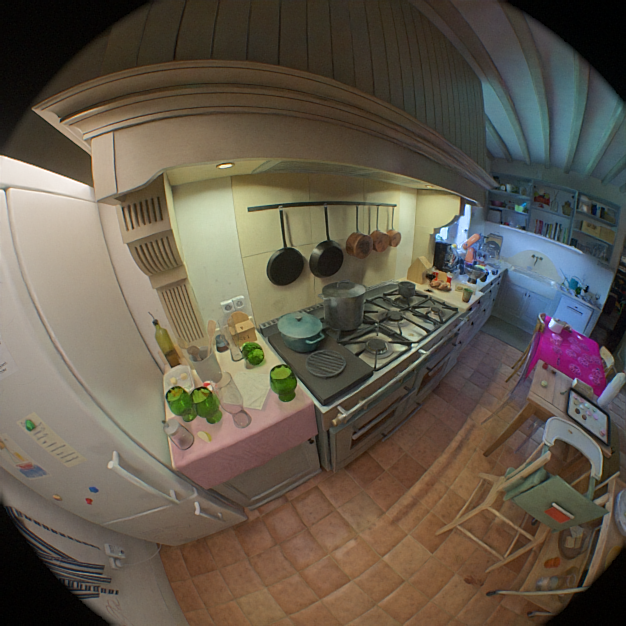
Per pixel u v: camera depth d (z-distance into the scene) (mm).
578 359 913
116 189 219
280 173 891
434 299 1570
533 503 388
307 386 859
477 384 1815
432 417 1576
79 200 296
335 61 295
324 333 1155
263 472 854
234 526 866
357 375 874
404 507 979
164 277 649
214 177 723
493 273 2104
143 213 378
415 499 1014
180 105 199
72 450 216
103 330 434
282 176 905
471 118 728
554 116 519
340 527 907
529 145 1285
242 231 928
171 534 553
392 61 351
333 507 1028
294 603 462
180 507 525
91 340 352
